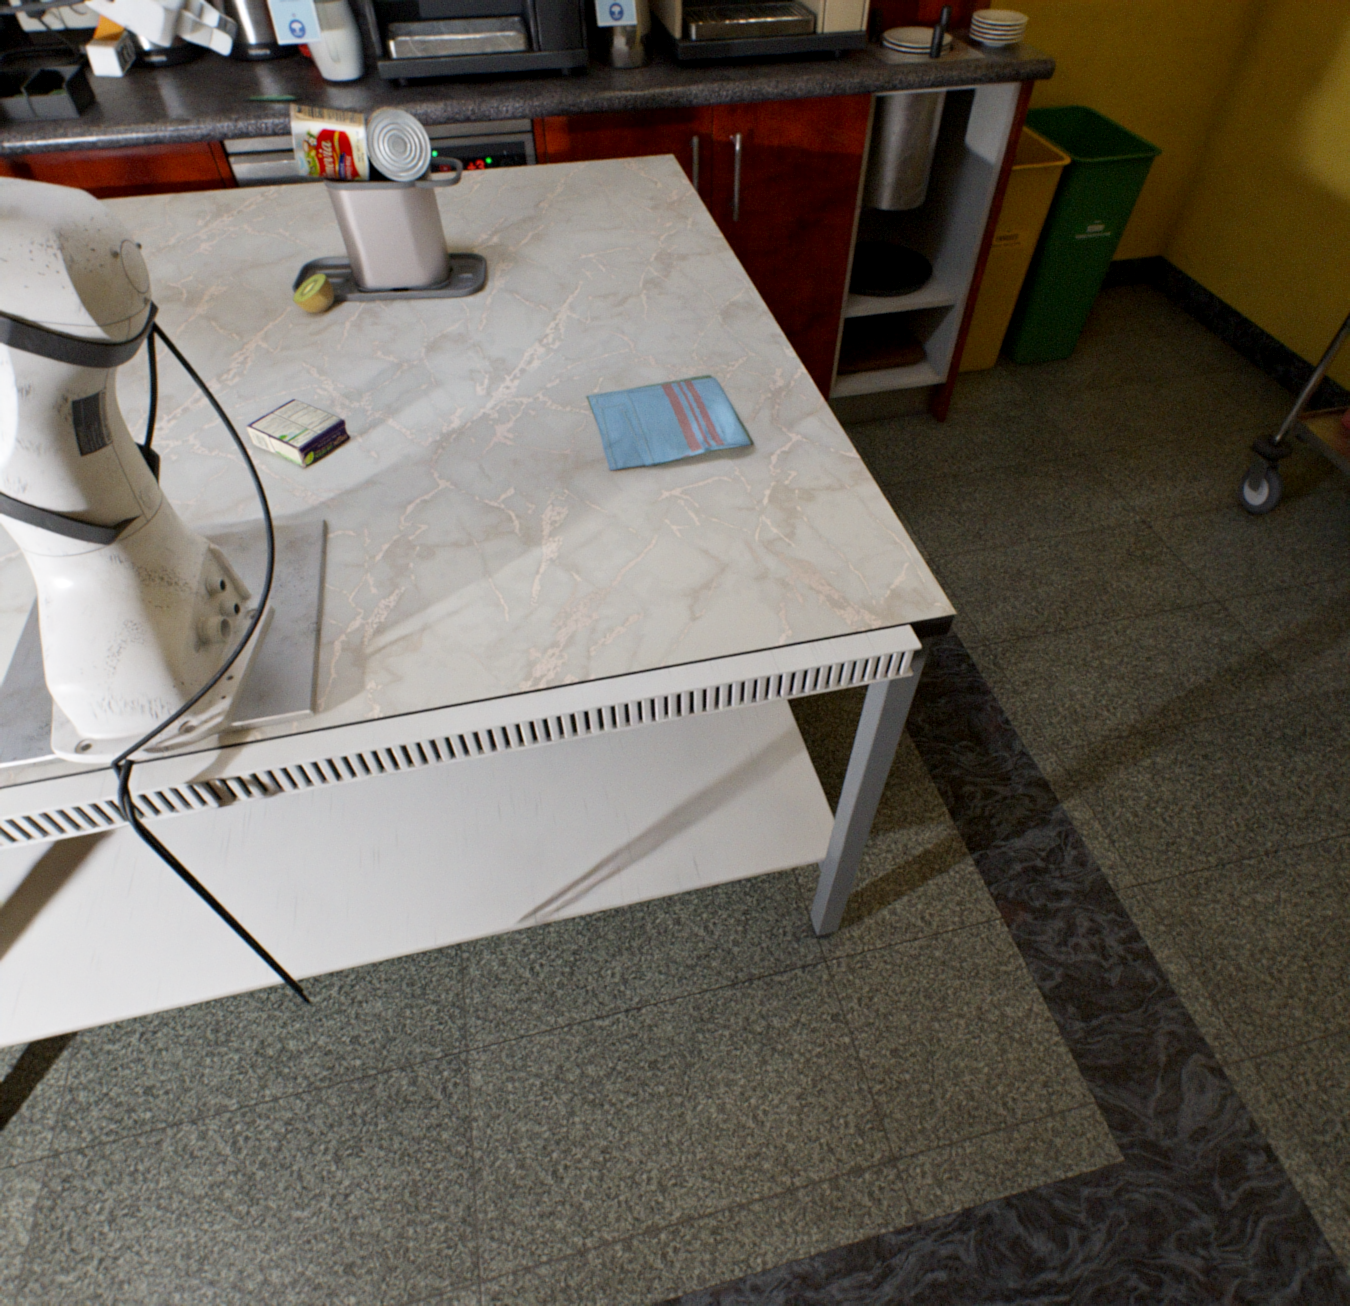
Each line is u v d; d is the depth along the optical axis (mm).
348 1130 1257
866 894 1500
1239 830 1587
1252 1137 1252
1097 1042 1338
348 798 1362
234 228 1422
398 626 820
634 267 1333
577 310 1240
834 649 805
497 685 772
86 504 641
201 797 731
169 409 1066
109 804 707
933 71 1730
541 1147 1241
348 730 742
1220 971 1413
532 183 1558
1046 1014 1366
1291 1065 1317
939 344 2352
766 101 1732
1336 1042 1340
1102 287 3021
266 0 1678
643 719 794
